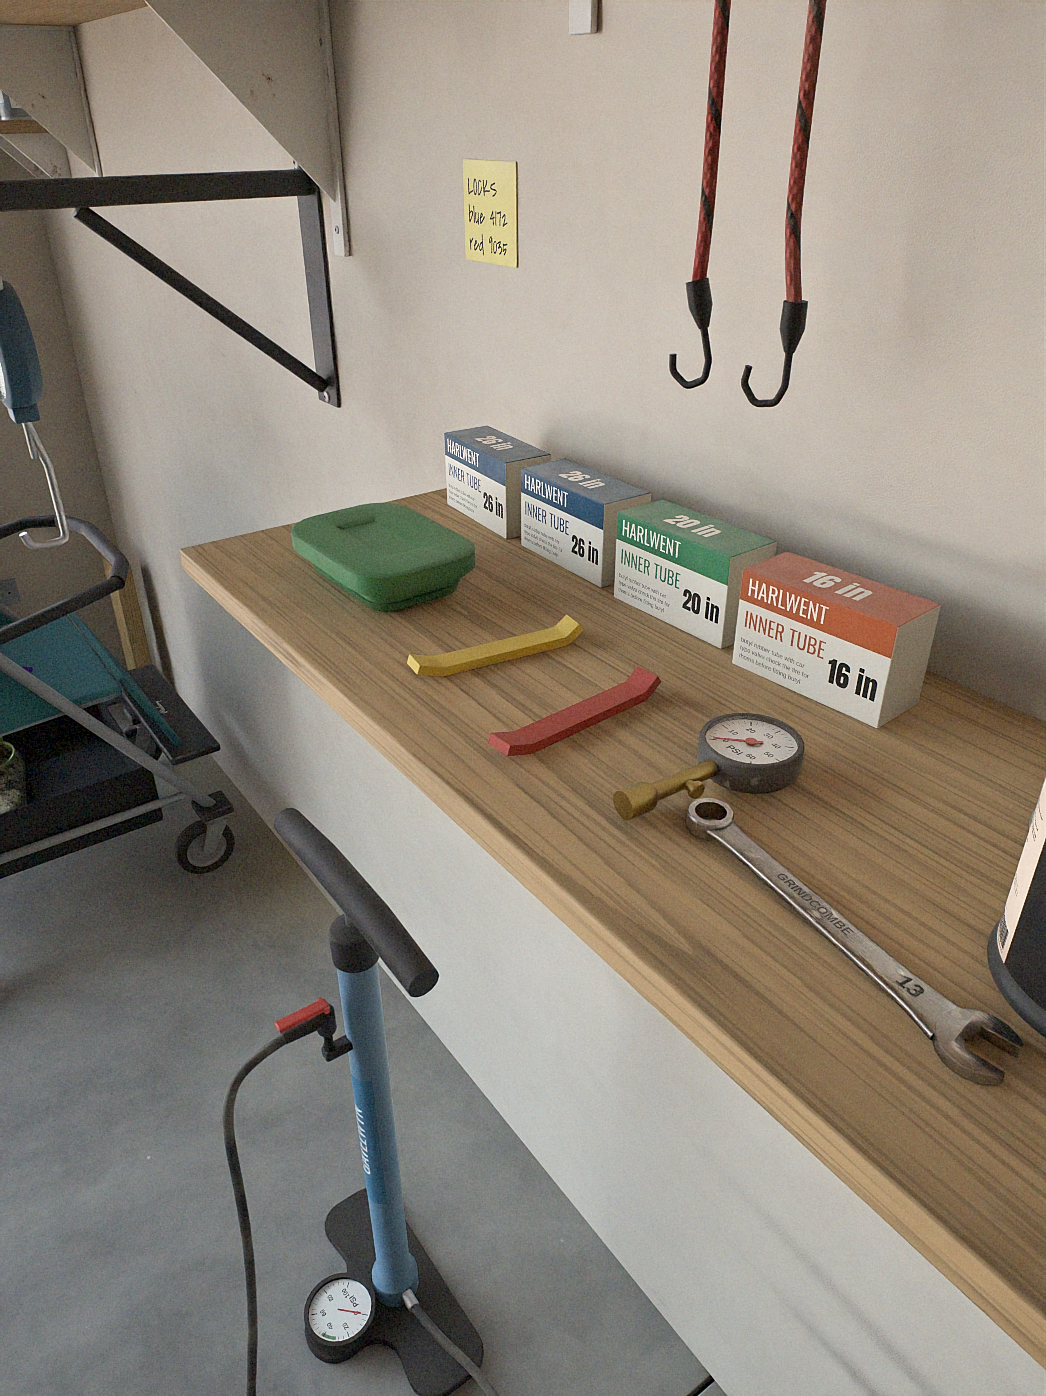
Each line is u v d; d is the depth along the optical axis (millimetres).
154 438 1818
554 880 435
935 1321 771
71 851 1711
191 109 1240
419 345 964
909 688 545
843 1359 890
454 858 1268
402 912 1489
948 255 512
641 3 624
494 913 1218
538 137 738
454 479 832
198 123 1235
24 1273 1218
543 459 769
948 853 448
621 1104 1094
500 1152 1354
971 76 477
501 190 789
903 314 542
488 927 1245
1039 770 503
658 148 648
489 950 1265
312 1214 1280
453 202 849
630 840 458
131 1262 1229
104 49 1428
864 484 595
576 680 588
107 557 1660
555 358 799
